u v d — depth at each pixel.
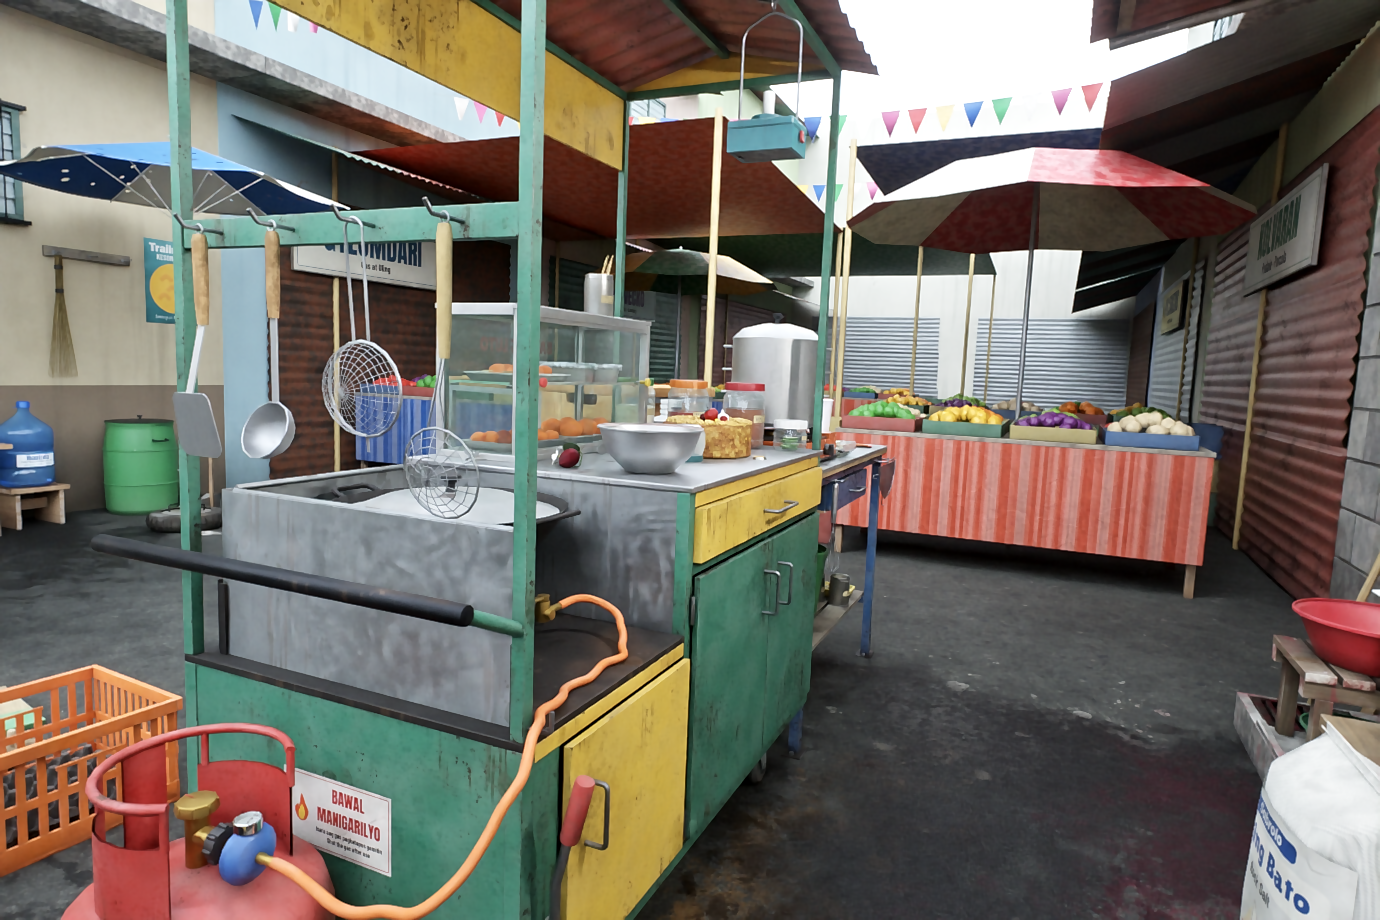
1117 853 1.858
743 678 1.669
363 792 1.104
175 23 1.132
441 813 1.050
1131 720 2.597
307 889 0.893
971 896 1.683
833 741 2.365
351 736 1.106
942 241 6.037
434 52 1.593
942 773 2.200
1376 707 1.946
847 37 1.810
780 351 2.196
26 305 4.857
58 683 2.001
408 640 1.089
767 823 1.923
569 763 1.064
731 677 1.602
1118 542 4.208
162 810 0.866
